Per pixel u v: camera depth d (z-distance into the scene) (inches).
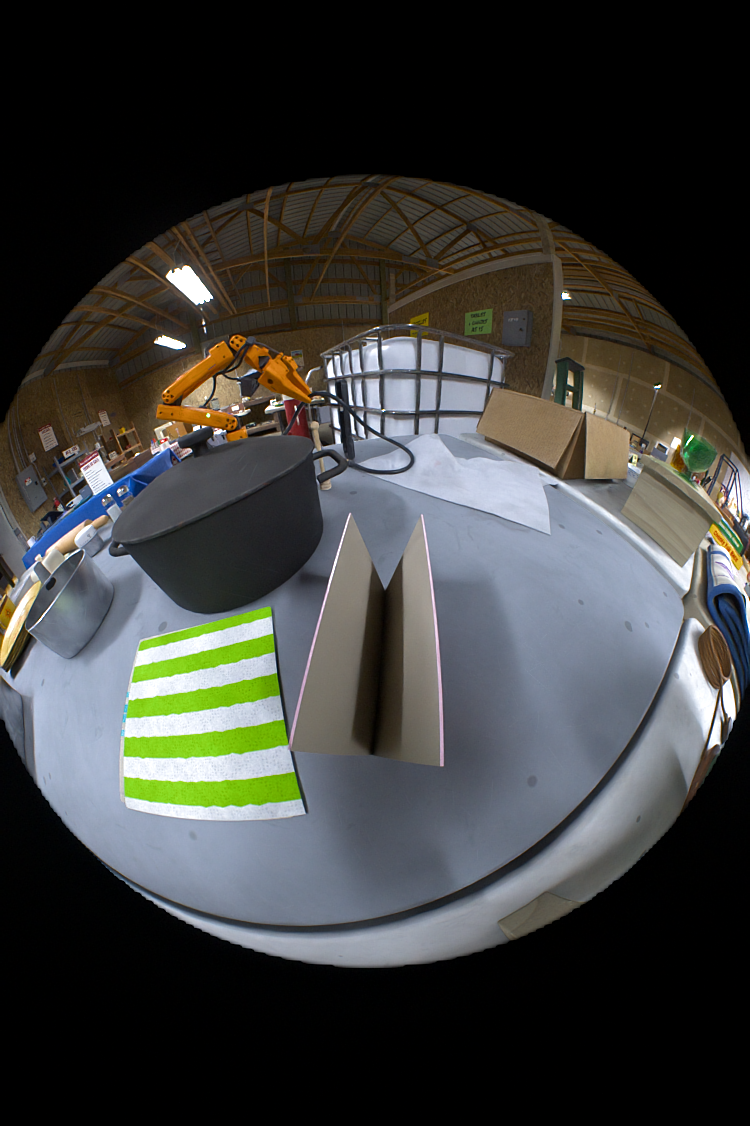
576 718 4.16
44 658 4.63
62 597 4.65
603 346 84.22
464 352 34.08
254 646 6.47
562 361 41.40
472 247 57.92
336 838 2.97
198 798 3.15
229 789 3.51
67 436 54.23
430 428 43.65
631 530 10.33
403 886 2.02
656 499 8.53
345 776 4.06
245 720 4.86
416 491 13.15
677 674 3.58
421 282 121.31
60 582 6.32
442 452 14.69
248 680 5.68
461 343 72.84
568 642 5.84
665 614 5.53
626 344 61.61
